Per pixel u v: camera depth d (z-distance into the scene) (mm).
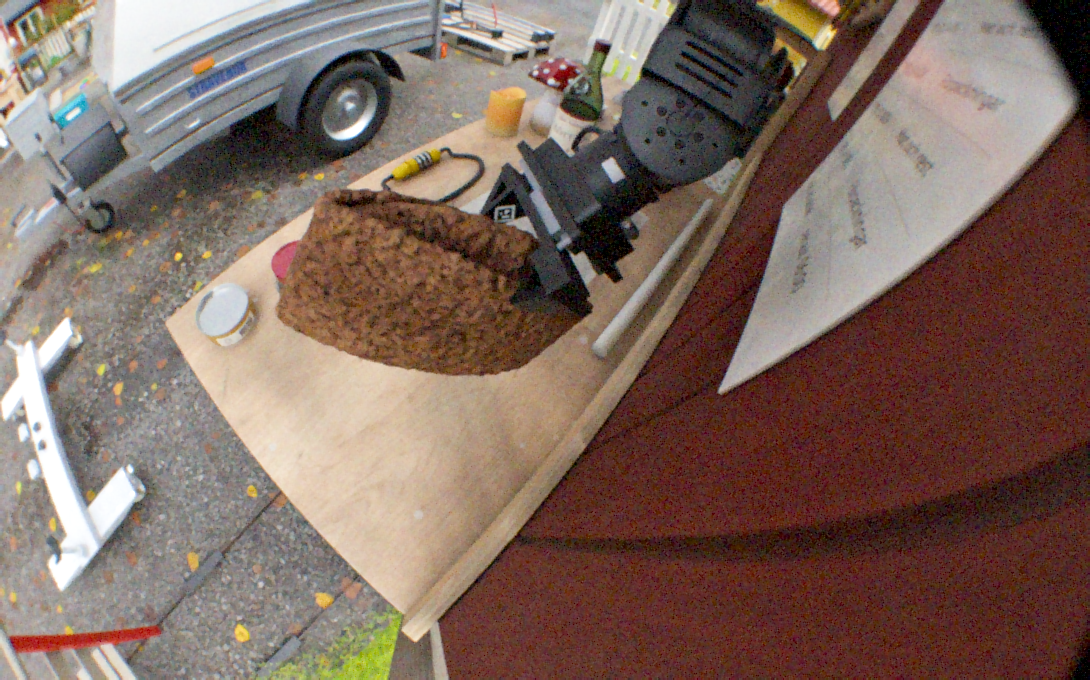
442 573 416
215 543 1043
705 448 164
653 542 152
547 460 453
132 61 644
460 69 2309
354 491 438
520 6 3430
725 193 799
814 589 55
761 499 99
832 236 146
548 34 2450
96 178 1024
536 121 721
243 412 452
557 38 2953
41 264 1301
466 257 245
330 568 1082
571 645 129
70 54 3233
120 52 580
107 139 947
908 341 64
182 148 1113
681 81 117
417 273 225
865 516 54
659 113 134
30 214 882
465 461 469
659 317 508
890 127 105
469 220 235
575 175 207
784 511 84
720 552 115
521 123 762
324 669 950
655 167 148
